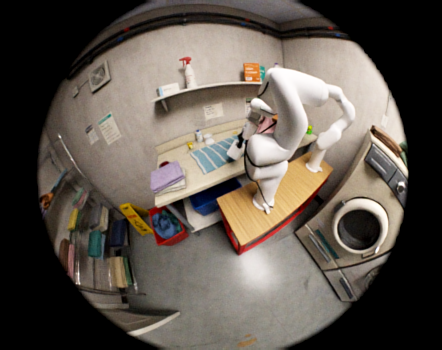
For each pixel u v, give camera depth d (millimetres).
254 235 462
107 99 480
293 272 730
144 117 797
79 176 600
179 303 579
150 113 804
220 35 514
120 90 512
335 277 360
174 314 403
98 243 503
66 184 387
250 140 303
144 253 1033
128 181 1074
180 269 924
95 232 557
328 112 749
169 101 822
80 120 370
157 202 621
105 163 792
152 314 315
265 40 615
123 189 1090
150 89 665
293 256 874
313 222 747
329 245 546
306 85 146
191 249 1124
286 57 775
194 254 1075
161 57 508
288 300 485
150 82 623
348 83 331
